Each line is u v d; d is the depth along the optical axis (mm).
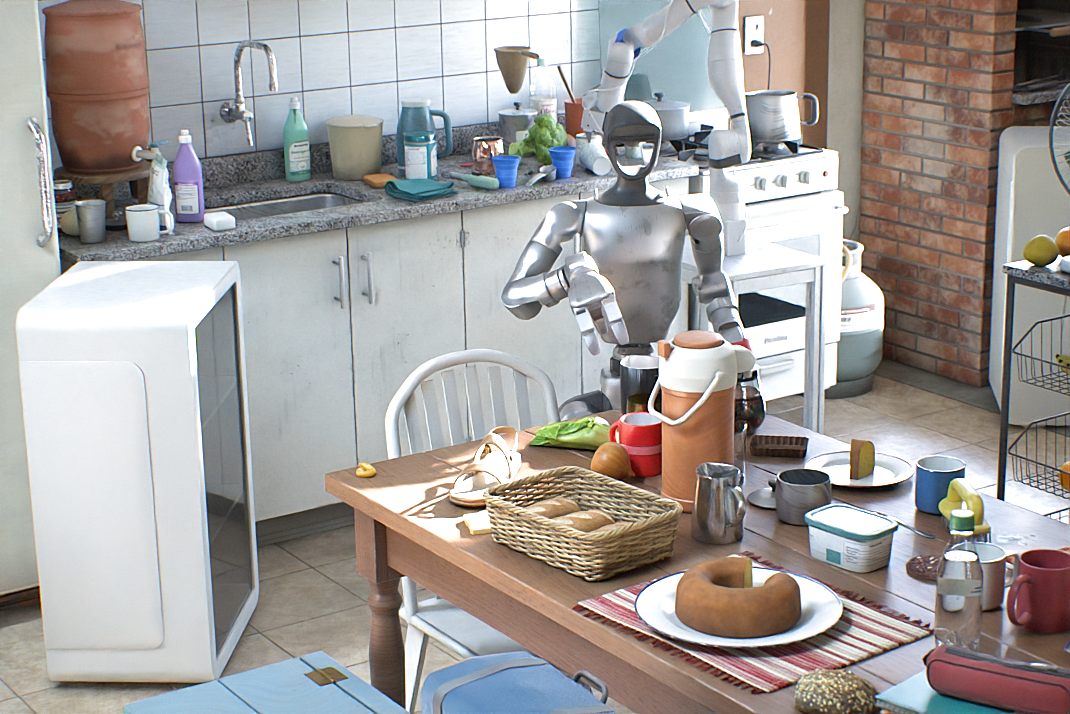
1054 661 2782
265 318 5168
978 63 6443
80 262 4752
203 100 5541
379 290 5342
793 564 3141
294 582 5155
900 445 6134
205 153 5582
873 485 3437
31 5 4582
